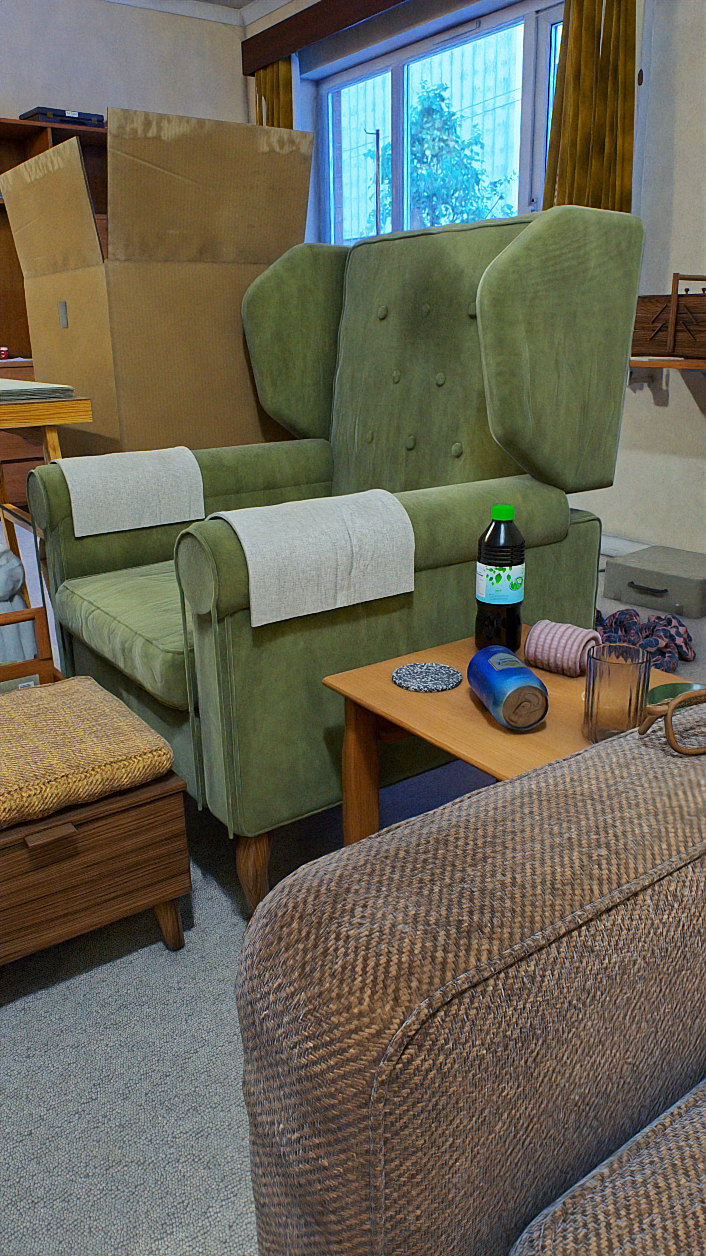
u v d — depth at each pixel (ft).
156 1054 3.675
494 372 4.267
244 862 4.140
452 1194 1.388
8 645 6.495
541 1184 1.529
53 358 6.738
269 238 6.170
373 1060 1.282
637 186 10.099
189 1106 3.423
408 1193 1.355
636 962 1.544
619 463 11.084
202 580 3.672
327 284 6.112
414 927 1.382
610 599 9.675
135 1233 2.929
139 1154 3.220
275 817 4.092
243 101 16.050
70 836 3.736
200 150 5.618
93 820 3.781
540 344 4.286
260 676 3.837
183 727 4.263
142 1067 3.609
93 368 6.100
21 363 13.517
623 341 4.628
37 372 7.106
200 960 4.228
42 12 13.803
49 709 4.233
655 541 10.881
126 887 3.962
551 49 11.304
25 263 6.780
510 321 4.147
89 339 6.052
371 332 5.837
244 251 6.110
